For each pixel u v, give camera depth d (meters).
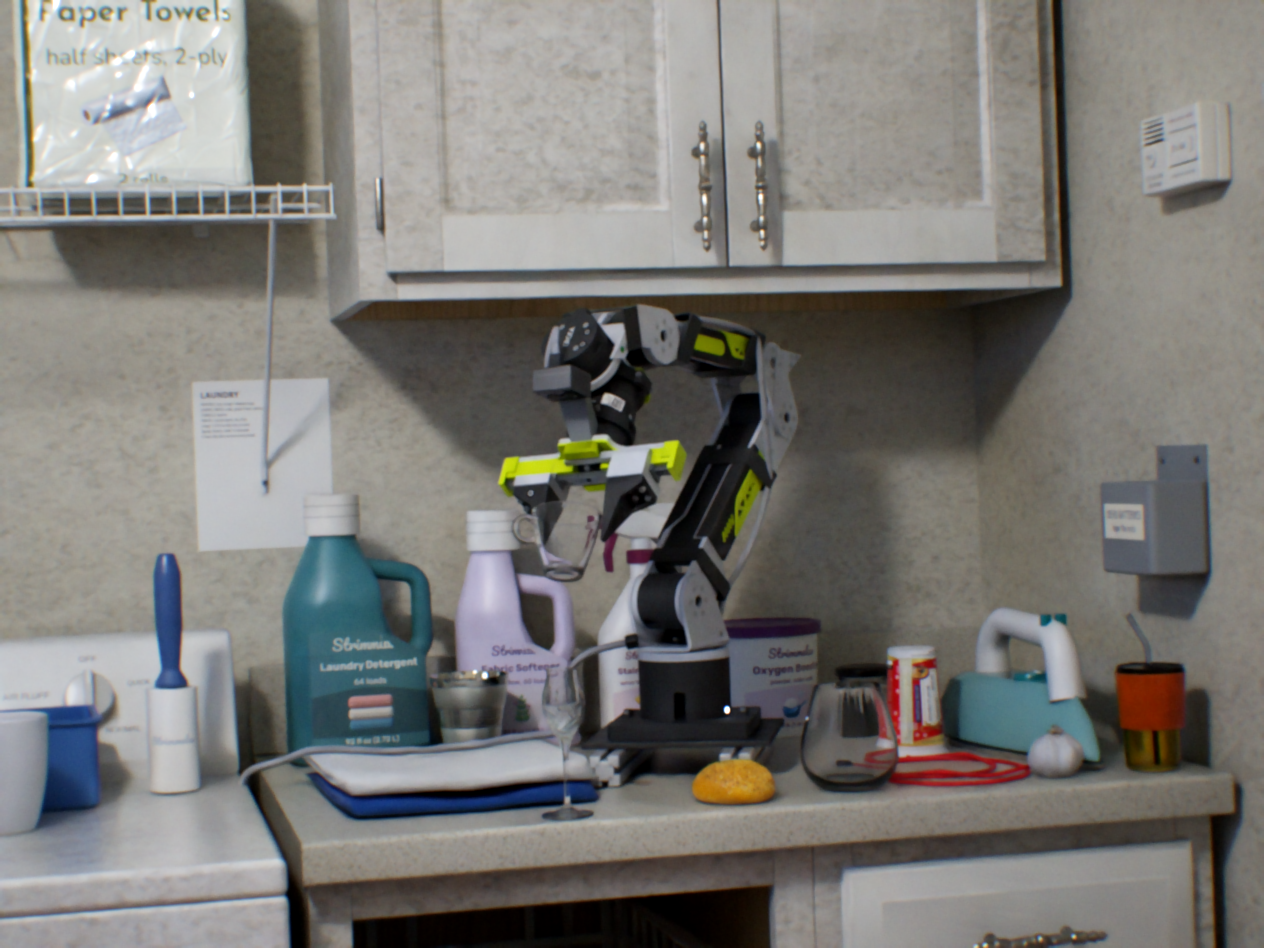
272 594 2.539
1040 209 2.403
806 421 2.685
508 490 2.184
